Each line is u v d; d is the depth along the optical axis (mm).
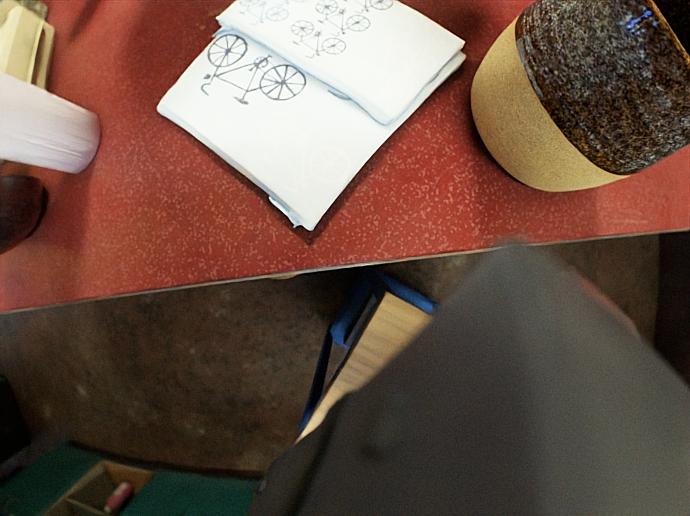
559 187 159
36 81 163
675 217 195
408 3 181
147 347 1188
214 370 1191
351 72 176
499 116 145
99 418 1256
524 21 97
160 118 195
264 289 1145
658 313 1120
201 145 198
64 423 1282
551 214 200
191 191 203
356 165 189
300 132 186
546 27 84
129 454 1279
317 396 582
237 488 1099
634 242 1089
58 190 203
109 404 1239
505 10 177
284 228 205
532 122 124
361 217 203
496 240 203
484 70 145
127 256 209
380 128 185
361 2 167
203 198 203
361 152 187
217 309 1158
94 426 1267
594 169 117
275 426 1217
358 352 413
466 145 196
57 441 1312
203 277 210
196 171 201
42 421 1298
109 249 209
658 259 1094
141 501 920
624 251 1097
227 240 207
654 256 1093
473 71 188
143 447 1265
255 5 166
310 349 1170
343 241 206
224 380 1195
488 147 179
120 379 1215
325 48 176
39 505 656
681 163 187
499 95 136
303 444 55
